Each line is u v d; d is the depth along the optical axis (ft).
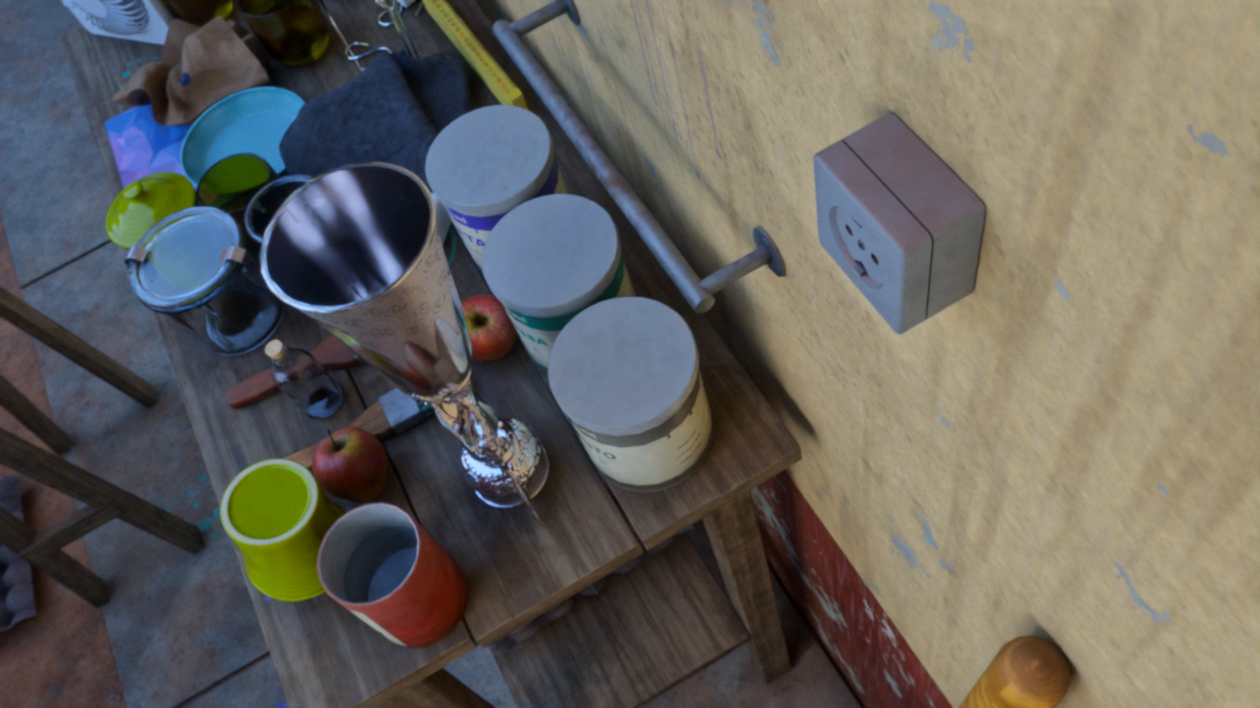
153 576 6.003
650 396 2.559
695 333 3.120
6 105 8.341
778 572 5.273
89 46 4.330
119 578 6.038
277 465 2.710
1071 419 1.489
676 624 4.445
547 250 2.837
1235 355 1.080
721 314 3.283
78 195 7.677
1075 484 1.588
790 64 1.744
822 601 4.458
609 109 3.210
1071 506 1.643
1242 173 0.937
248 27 4.205
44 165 7.907
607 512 2.892
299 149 3.583
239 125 3.893
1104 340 1.297
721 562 3.797
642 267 3.273
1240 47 0.865
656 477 2.806
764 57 1.833
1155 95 0.987
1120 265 1.183
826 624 4.701
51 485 5.078
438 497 3.010
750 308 2.893
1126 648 1.738
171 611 5.873
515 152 3.033
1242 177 0.940
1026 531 1.874
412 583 2.527
